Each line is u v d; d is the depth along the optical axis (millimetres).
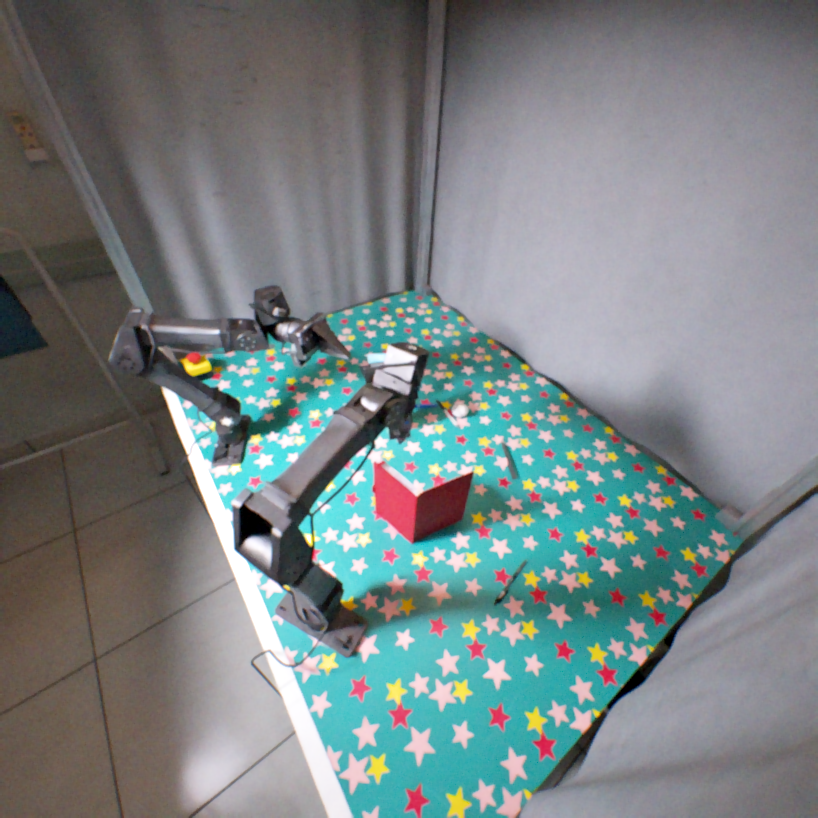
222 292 1366
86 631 1475
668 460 1199
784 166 749
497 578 921
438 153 1476
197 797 1189
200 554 1701
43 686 1353
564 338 1332
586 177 1060
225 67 1029
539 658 810
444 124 1403
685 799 313
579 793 500
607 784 464
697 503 1102
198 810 1170
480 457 1171
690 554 993
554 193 1157
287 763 1253
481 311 1591
